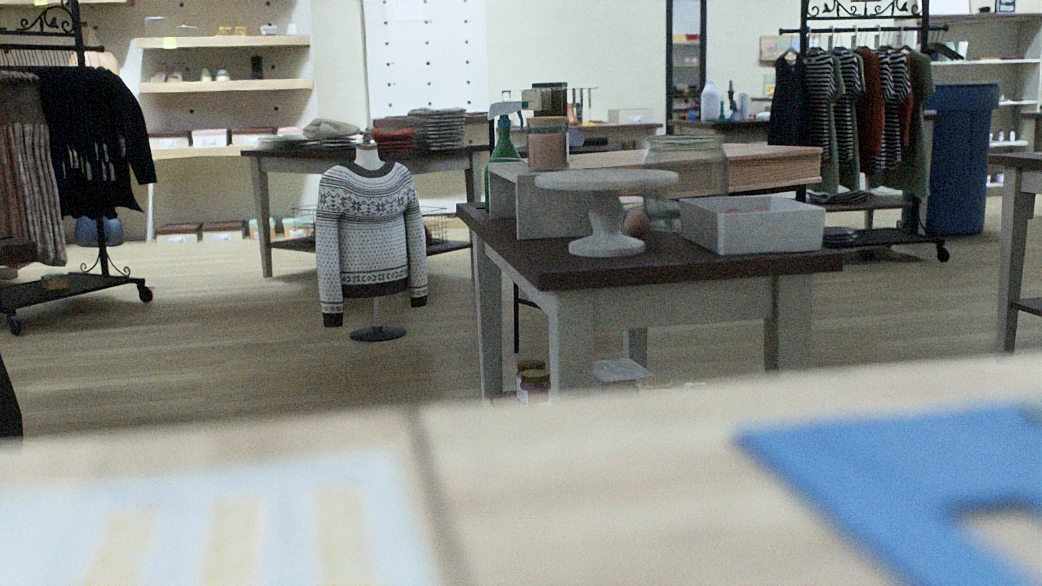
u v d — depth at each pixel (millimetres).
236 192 7535
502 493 351
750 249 1746
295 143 5475
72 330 4598
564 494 348
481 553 306
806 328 1802
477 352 4003
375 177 4134
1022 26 8532
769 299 1801
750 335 4141
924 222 6327
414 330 4401
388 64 7633
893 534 299
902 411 424
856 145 5463
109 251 6960
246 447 405
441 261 6150
